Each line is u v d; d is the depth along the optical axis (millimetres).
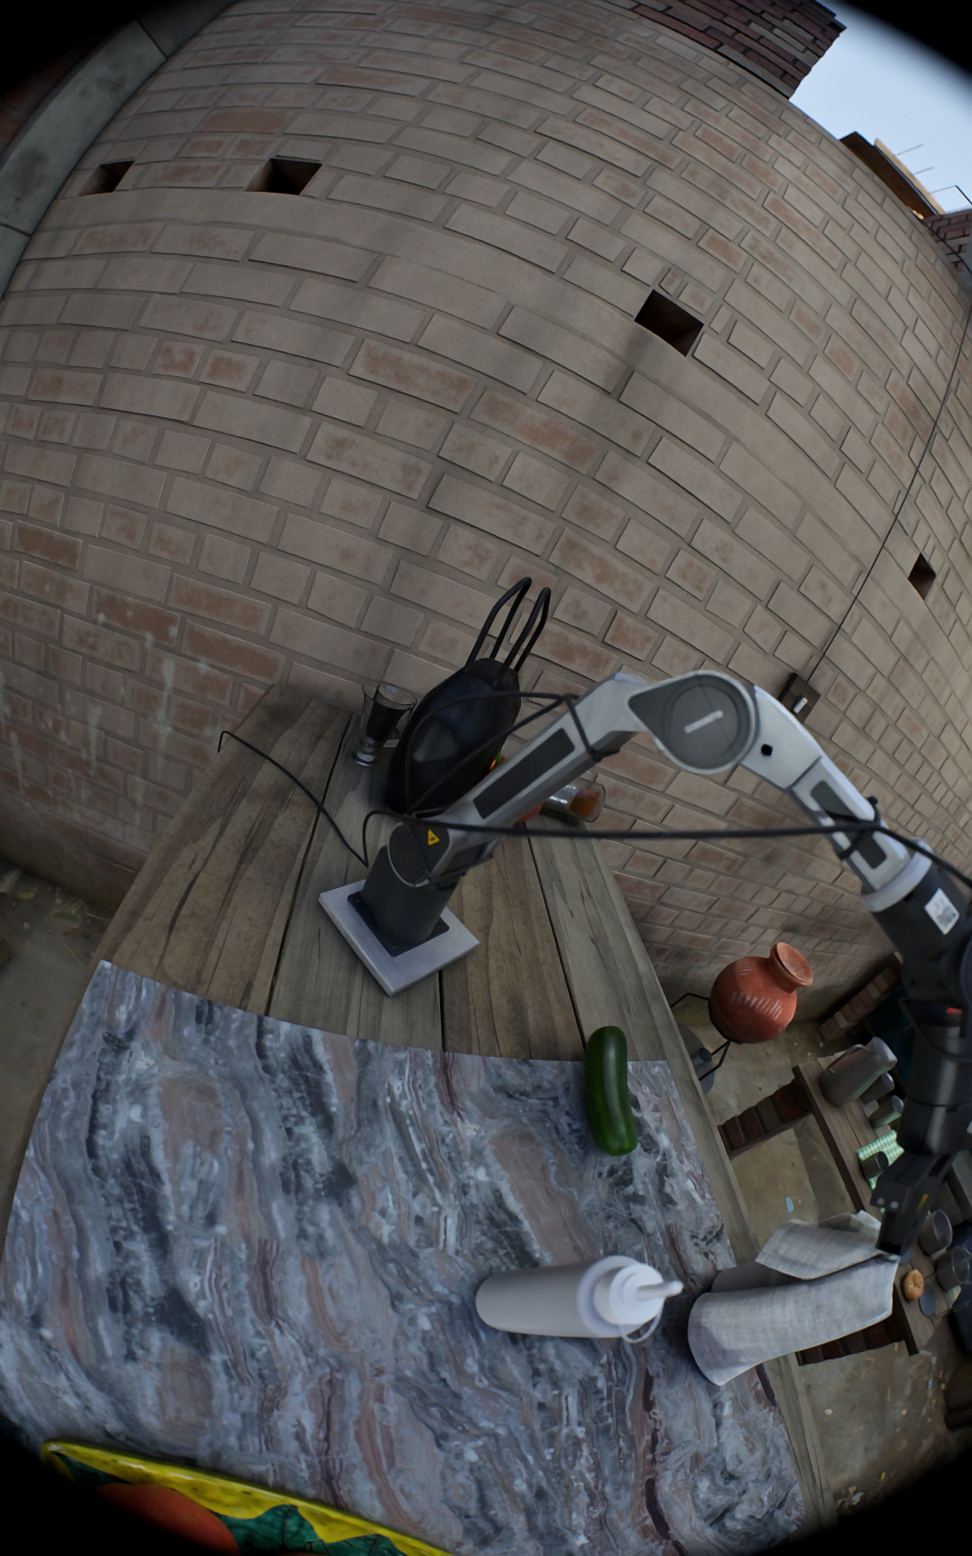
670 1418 100
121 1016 273
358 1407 93
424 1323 173
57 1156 152
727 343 625
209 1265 153
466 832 408
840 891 1573
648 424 717
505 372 649
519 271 539
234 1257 167
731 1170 374
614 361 648
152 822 1024
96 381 495
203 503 689
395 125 302
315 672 897
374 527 773
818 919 1654
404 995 446
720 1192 345
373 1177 271
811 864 1436
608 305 586
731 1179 363
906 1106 179
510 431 710
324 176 362
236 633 832
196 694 876
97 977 285
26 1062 641
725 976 1325
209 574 762
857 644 1006
